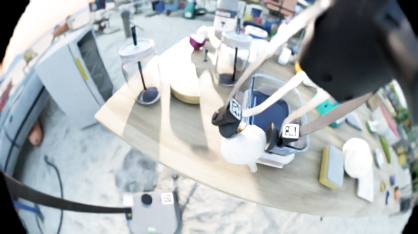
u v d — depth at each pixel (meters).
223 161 0.247
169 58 0.429
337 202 0.197
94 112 0.923
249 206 0.827
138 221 0.550
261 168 0.246
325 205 0.196
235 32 0.293
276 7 1.306
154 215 0.596
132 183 0.809
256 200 0.208
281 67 0.498
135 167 0.885
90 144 0.896
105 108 0.278
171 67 0.397
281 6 1.260
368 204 0.171
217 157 0.250
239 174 0.235
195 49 0.484
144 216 0.578
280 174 0.240
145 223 0.553
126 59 0.192
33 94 0.457
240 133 0.162
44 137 0.734
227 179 0.227
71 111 0.747
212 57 0.458
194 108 0.311
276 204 0.204
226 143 0.166
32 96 0.446
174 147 0.251
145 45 0.210
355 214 0.164
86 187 0.674
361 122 0.402
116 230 0.561
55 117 0.932
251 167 0.182
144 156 0.948
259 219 0.769
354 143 0.230
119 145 0.958
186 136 0.268
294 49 1.518
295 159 0.263
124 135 0.247
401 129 1.025
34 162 0.500
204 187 0.884
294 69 0.515
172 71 0.385
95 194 0.671
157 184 0.845
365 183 0.210
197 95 0.294
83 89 0.707
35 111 0.523
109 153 0.898
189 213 0.760
